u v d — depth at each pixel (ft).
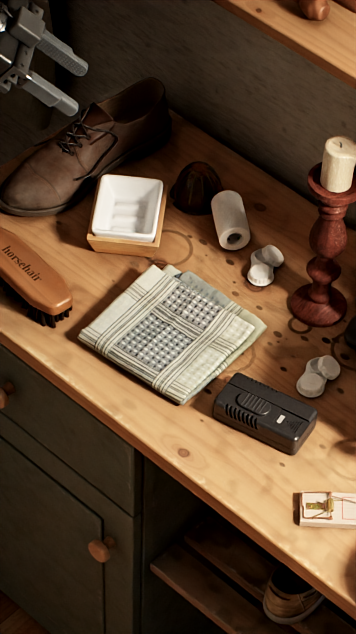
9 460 7.324
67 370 6.504
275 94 7.111
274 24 6.010
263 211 7.201
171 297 6.724
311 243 6.492
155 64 7.599
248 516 6.109
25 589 8.156
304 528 6.094
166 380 6.425
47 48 6.206
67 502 7.145
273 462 6.287
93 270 6.878
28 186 6.994
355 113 6.816
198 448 6.301
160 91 7.322
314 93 6.925
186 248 7.010
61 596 7.864
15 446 7.217
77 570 7.526
